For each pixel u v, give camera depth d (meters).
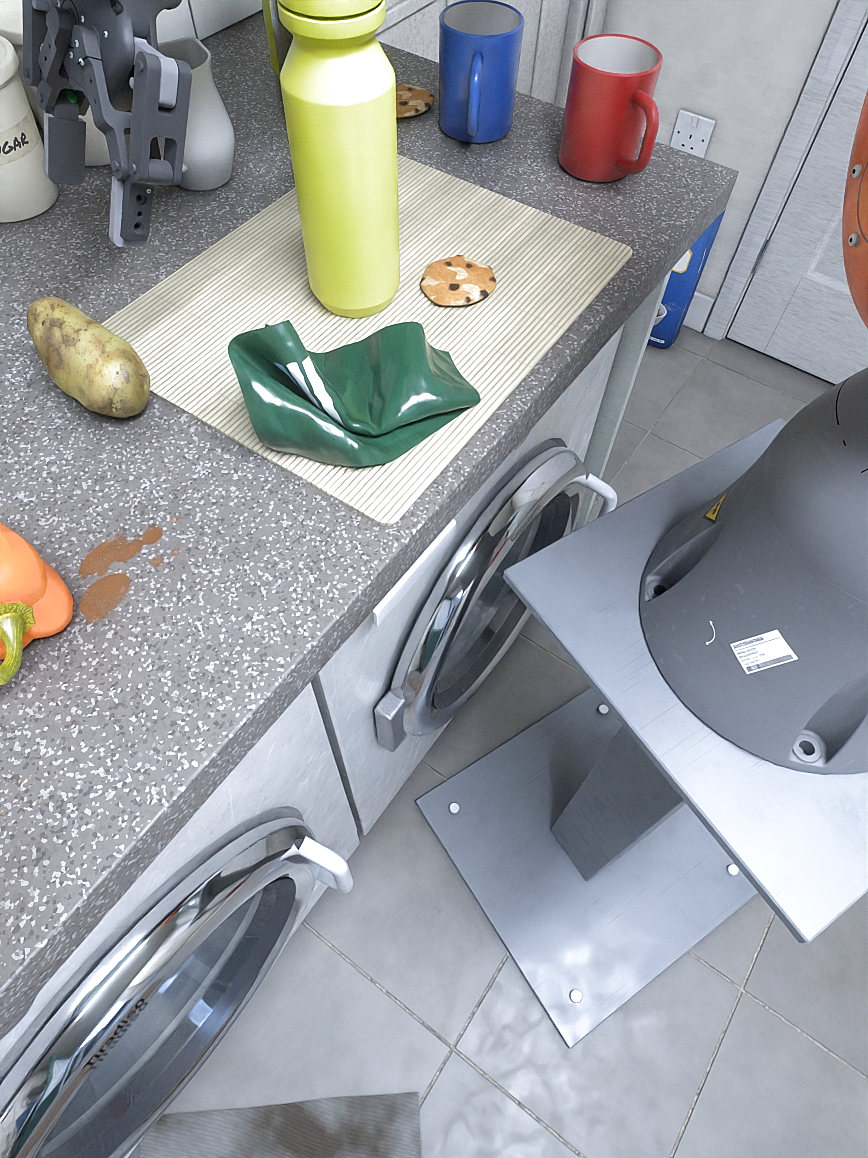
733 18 1.445
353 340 0.572
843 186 1.538
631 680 0.546
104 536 0.472
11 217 0.643
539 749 1.327
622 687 0.543
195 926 0.601
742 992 1.140
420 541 0.497
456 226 0.655
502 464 0.791
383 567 0.465
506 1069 1.080
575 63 0.635
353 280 0.548
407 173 0.699
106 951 0.602
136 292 0.601
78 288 0.602
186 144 0.634
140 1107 0.794
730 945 1.175
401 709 0.853
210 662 0.426
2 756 0.394
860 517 0.386
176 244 0.637
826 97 1.437
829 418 0.414
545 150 0.731
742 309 1.862
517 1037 1.102
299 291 0.602
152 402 0.536
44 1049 0.529
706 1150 1.035
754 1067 1.088
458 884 1.214
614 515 0.628
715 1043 1.103
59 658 0.426
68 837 0.373
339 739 0.816
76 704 0.411
